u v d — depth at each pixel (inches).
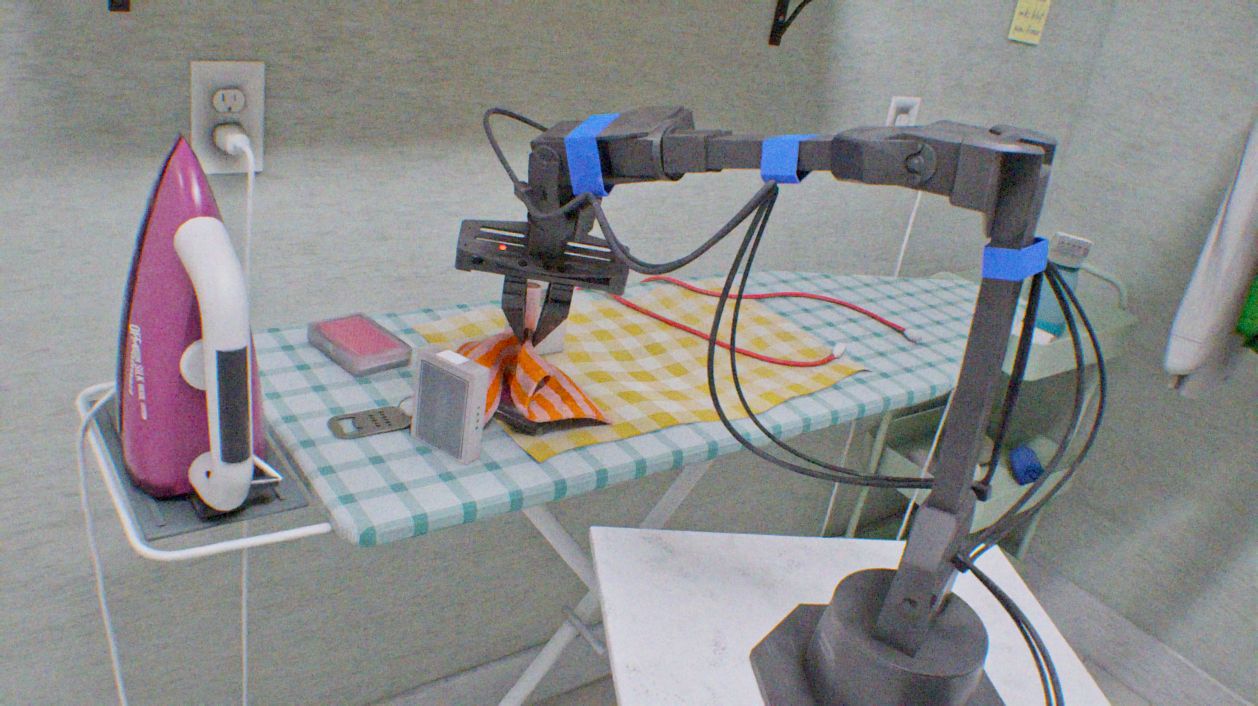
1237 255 55.98
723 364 46.08
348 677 60.68
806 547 37.70
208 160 41.29
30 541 44.20
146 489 31.18
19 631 45.82
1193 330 58.11
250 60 40.51
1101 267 82.22
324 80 42.95
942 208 75.57
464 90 47.26
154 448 30.29
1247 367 73.65
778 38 56.98
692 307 51.57
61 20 35.59
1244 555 75.70
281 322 47.11
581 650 72.82
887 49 63.66
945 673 27.53
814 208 66.55
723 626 32.82
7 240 37.96
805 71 60.18
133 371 30.01
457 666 66.33
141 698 51.97
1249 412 73.99
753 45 56.75
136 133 39.19
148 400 29.82
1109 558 85.38
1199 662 79.78
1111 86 78.94
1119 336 74.50
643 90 53.60
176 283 28.40
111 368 43.01
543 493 34.90
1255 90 69.97
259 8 39.85
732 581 35.08
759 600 34.36
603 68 51.41
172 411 29.80
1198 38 72.66
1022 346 26.84
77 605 47.16
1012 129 24.94
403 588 60.01
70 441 43.32
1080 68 78.49
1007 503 75.81
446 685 65.58
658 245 59.58
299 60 41.87
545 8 47.77
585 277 34.36
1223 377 65.26
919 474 76.34
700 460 39.49
